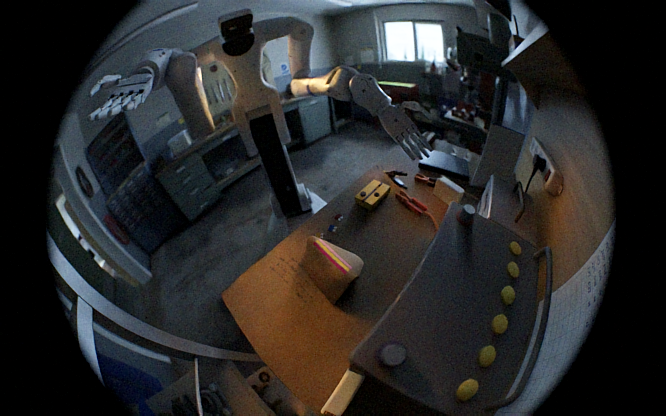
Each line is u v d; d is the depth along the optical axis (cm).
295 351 26.2
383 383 9.4
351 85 40.8
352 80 40.3
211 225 189.8
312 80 52.7
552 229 15.9
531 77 17.3
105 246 77.2
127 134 97.0
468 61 52.7
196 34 101.5
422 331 12.0
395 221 44.7
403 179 56.3
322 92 51.2
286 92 261.3
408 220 44.3
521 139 30.0
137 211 132.7
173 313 109.0
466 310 12.0
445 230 18.9
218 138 175.1
